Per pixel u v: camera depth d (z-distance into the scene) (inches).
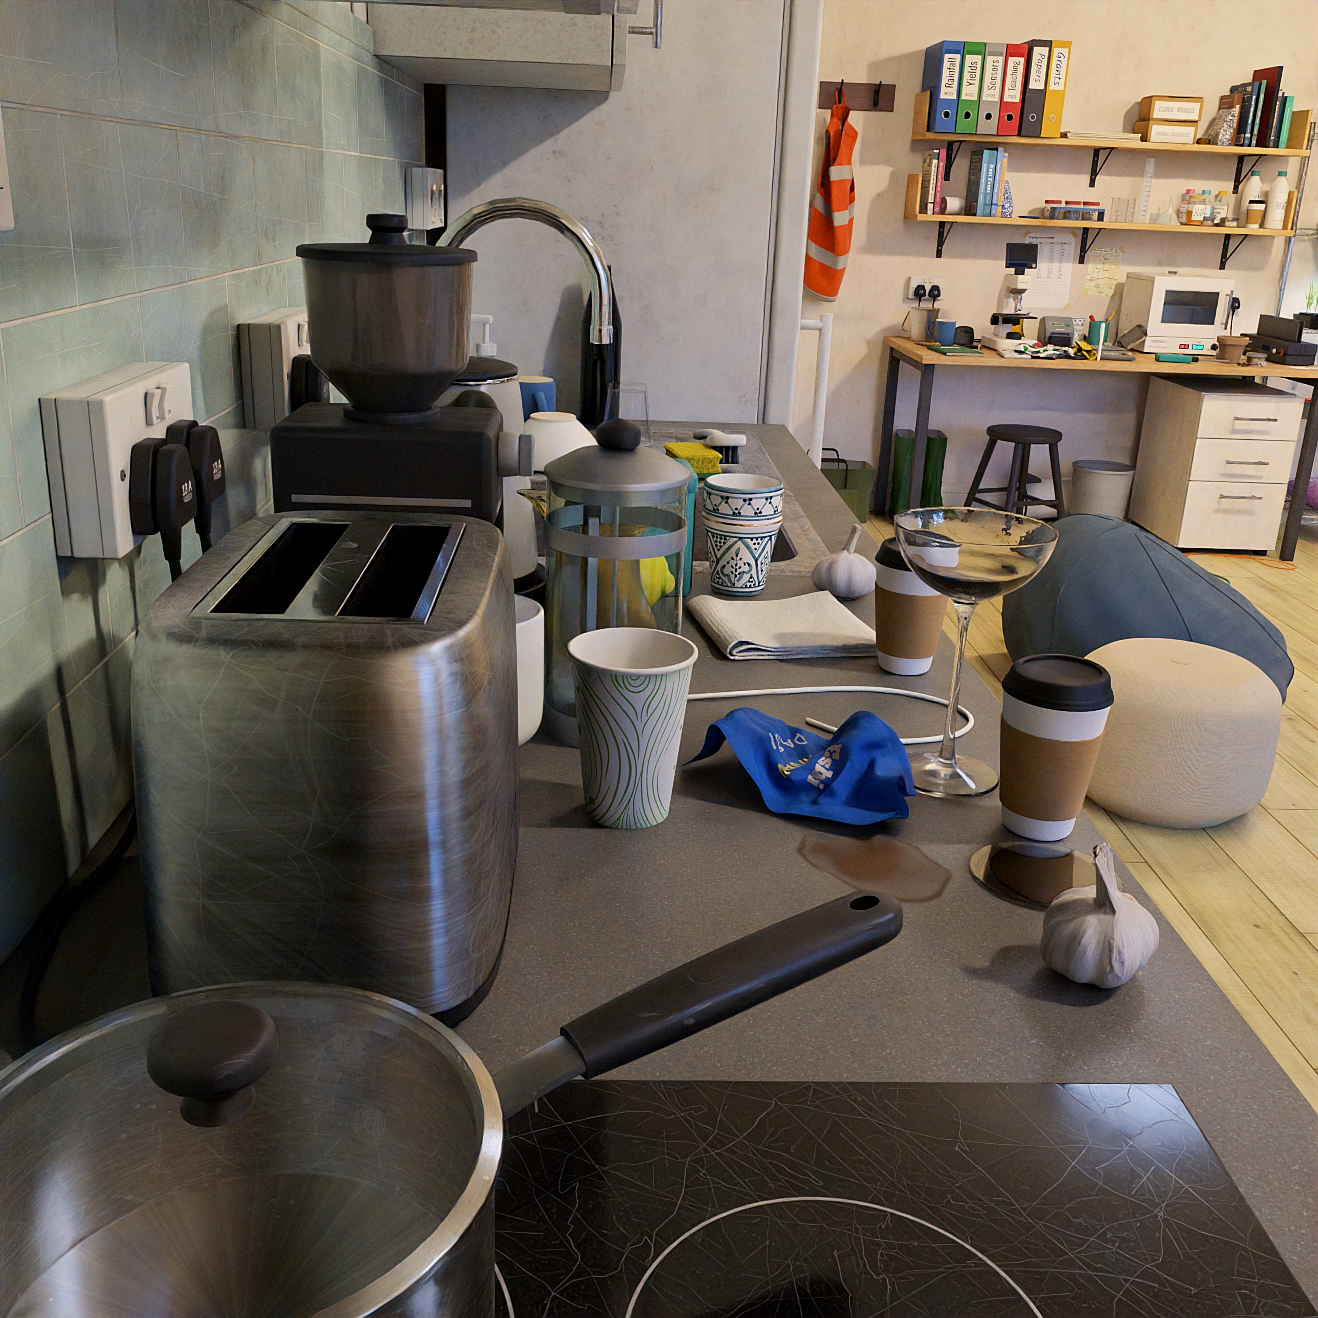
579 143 83.66
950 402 220.61
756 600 50.37
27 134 25.48
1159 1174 20.84
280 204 45.83
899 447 215.69
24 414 25.69
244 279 41.43
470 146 83.47
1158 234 212.74
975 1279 18.66
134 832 29.83
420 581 29.45
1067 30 202.04
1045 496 219.24
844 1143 21.25
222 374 39.27
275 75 44.65
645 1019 18.21
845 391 219.33
